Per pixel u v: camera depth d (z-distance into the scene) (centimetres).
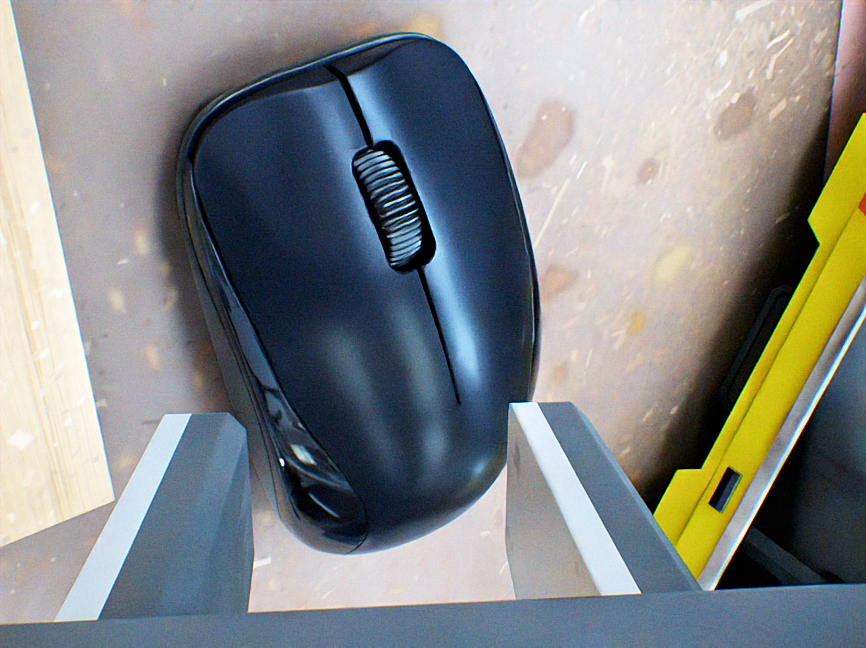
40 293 14.9
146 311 17.3
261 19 16.1
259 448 17.6
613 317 25.2
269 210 15.4
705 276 26.9
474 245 16.9
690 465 31.1
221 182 15.2
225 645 5.2
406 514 18.3
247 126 15.2
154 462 10.2
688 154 24.1
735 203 26.2
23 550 18.1
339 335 16.0
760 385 26.8
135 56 15.2
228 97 15.4
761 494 26.2
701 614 5.4
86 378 16.0
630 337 26.1
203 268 15.8
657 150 23.3
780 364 26.4
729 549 26.7
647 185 23.7
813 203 28.4
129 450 18.5
